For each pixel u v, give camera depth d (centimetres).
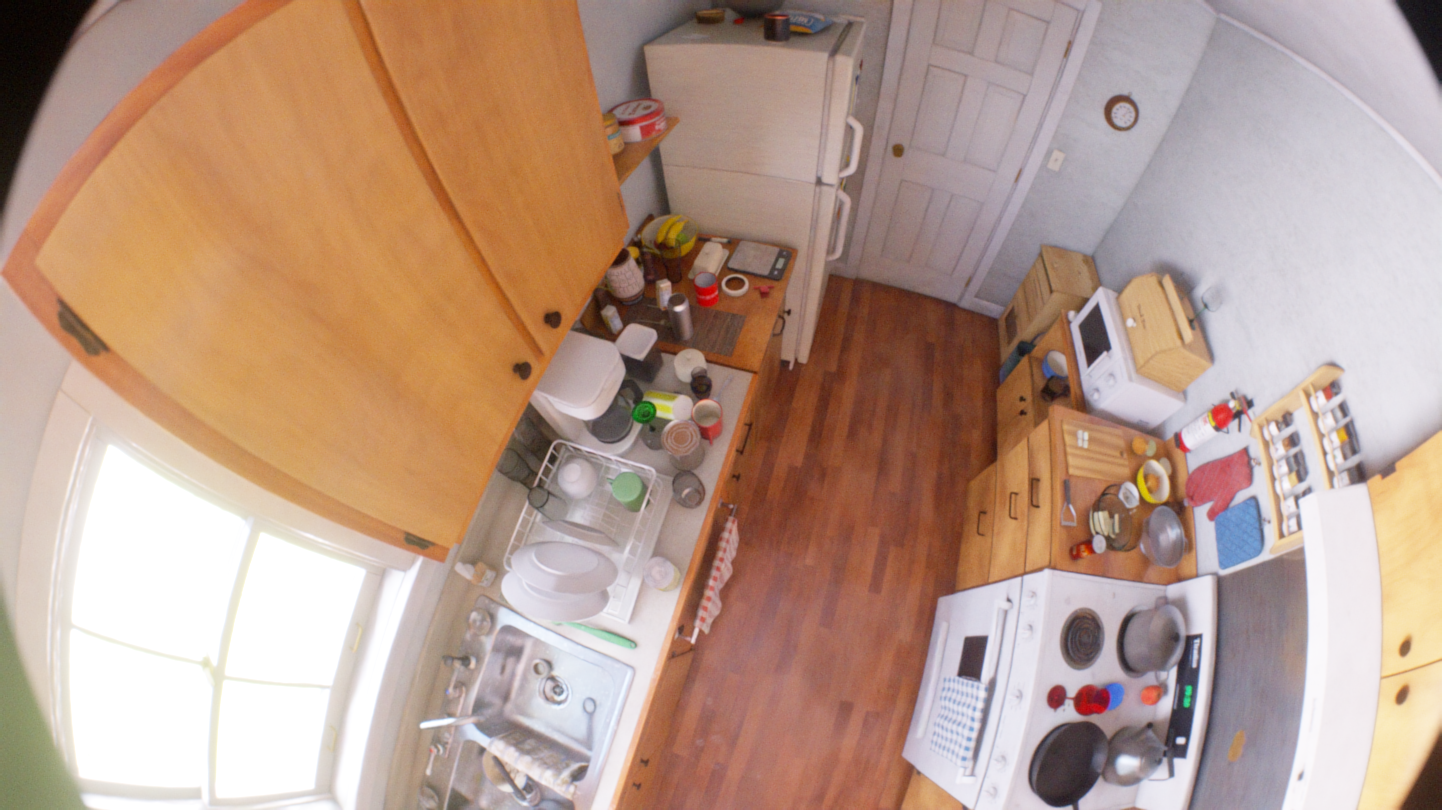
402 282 39.0
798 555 192.5
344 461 35.3
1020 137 155.3
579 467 110.5
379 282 35.7
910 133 177.8
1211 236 92.3
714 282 144.3
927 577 184.3
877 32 138.1
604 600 90.2
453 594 94.5
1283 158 45.9
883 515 200.2
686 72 108.5
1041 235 196.0
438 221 41.4
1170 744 57.9
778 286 150.3
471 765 80.7
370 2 18.4
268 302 22.5
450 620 93.4
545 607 79.0
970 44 127.7
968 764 87.0
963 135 167.7
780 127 119.3
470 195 44.9
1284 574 46.5
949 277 248.5
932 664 152.5
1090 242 183.8
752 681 165.1
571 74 53.1
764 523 200.4
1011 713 87.3
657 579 94.3
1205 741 48.9
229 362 19.4
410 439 45.6
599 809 73.0
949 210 208.9
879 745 147.4
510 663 101.4
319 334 29.4
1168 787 48.7
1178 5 58.7
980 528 163.2
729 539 127.5
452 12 28.2
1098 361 125.2
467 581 100.3
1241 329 79.3
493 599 99.4
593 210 74.3
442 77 32.4
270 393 24.6
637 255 144.2
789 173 134.0
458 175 41.6
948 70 142.7
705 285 147.1
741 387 130.3
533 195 57.0
